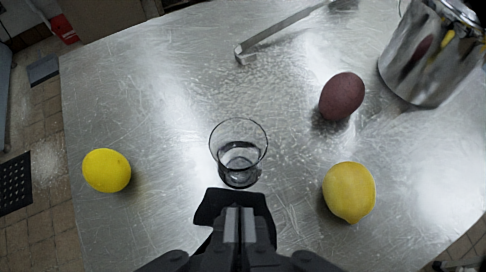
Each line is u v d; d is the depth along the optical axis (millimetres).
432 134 339
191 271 98
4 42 1717
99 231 311
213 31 466
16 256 1110
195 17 489
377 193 308
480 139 329
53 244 1134
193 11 499
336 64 409
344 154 336
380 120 355
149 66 436
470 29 228
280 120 367
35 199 1247
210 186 328
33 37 1817
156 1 1559
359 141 343
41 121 1484
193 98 396
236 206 149
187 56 440
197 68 425
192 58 437
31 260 1100
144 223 312
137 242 302
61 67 456
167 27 481
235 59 428
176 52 447
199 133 366
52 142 1404
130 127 380
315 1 491
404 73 338
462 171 310
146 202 324
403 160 325
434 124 346
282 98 384
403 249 275
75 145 372
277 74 407
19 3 1558
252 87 398
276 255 100
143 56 449
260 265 94
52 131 1441
